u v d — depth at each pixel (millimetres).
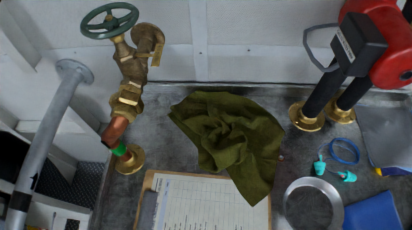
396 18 256
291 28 472
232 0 423
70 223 1255
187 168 546
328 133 587
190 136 595
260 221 468
